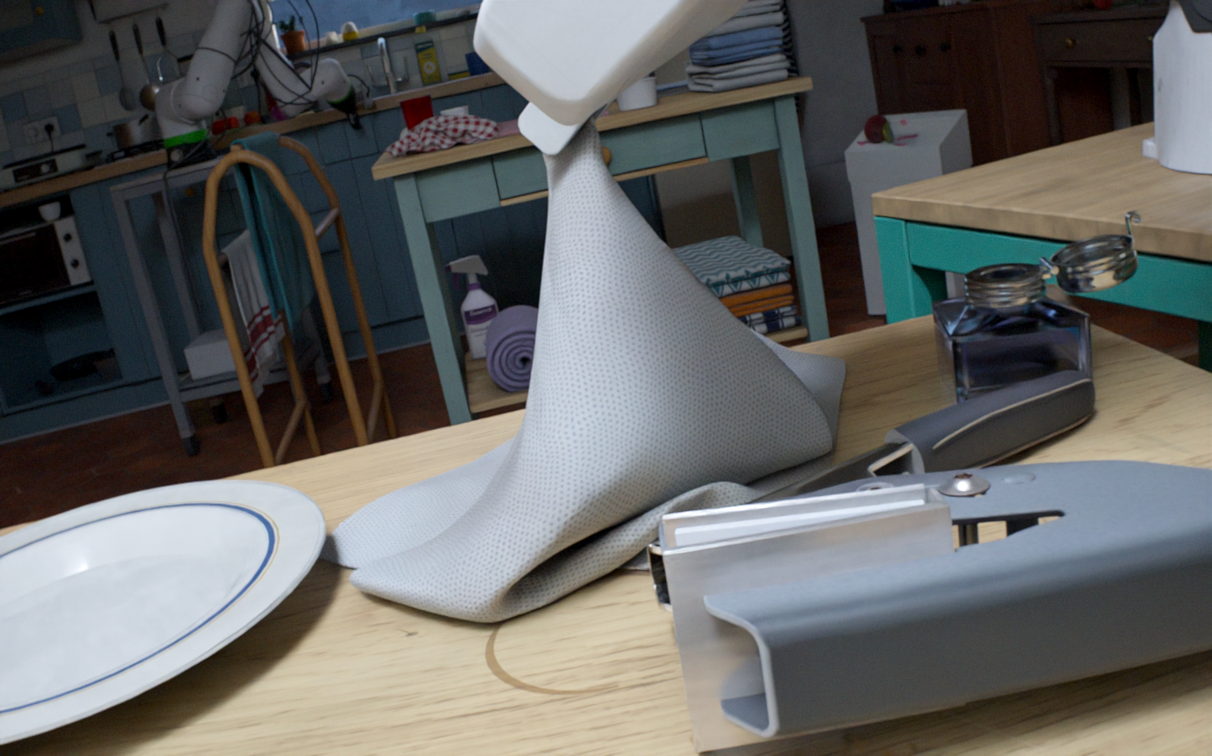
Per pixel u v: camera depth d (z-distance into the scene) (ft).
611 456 1.080
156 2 13.269
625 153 7.330
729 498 1.133
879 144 9.948
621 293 1.128
